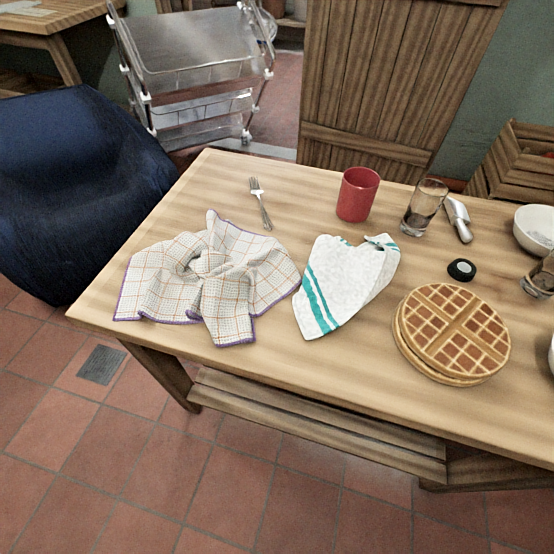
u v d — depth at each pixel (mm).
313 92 1790
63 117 1418
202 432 1133
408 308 514
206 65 1424
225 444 1111
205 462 1074
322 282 568
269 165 836
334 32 1535
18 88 2208
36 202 1376
